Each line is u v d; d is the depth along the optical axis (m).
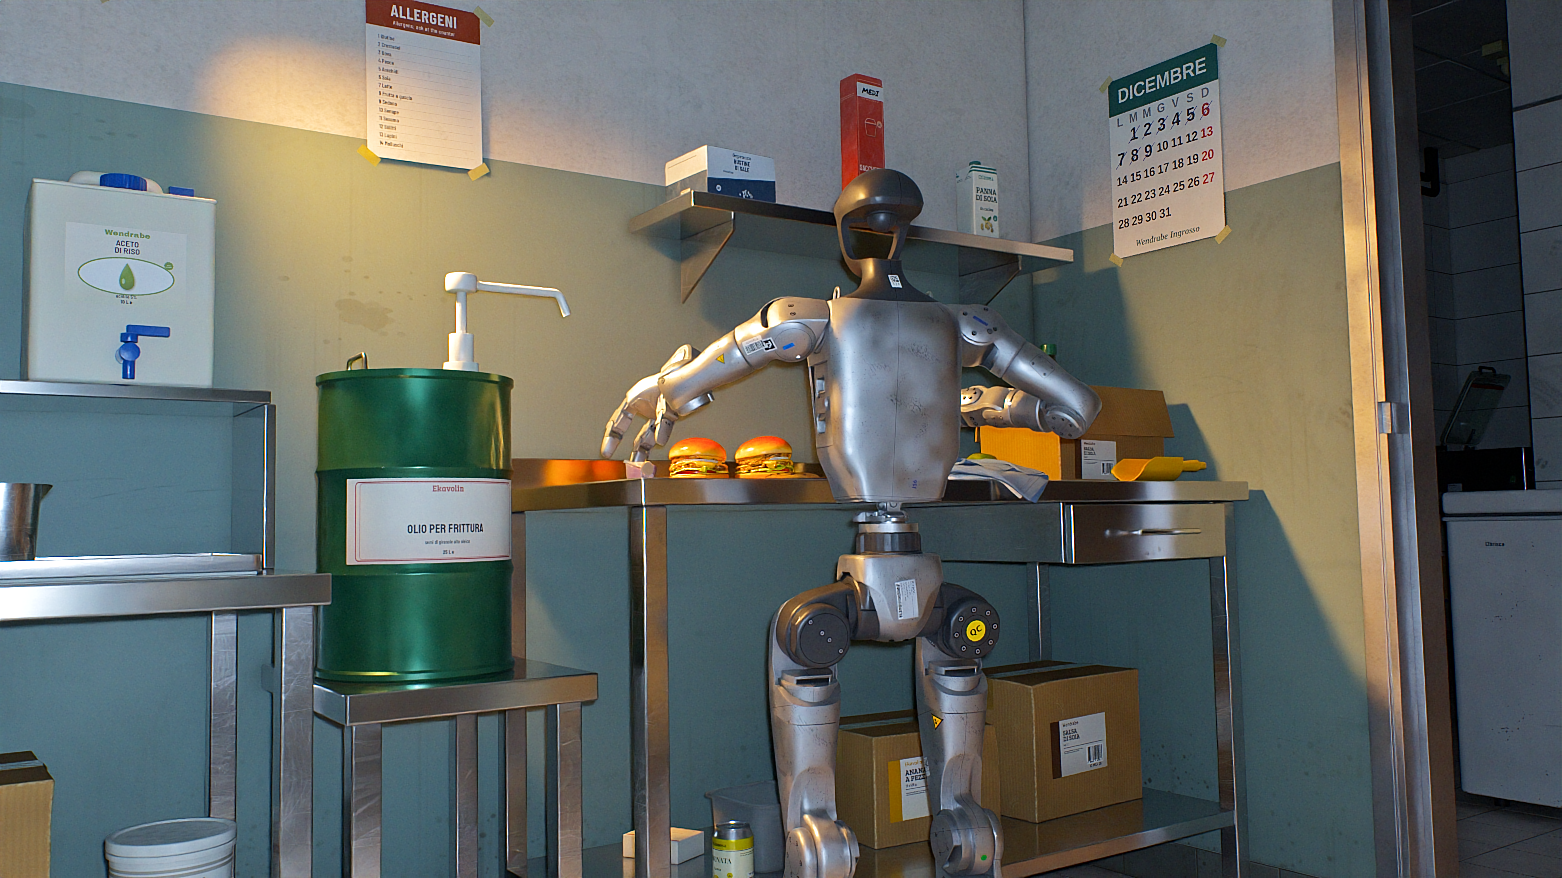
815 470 2.642
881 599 1.706
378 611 1.730
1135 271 2.841
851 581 1.739
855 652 2.712
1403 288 2.374
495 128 2.320
